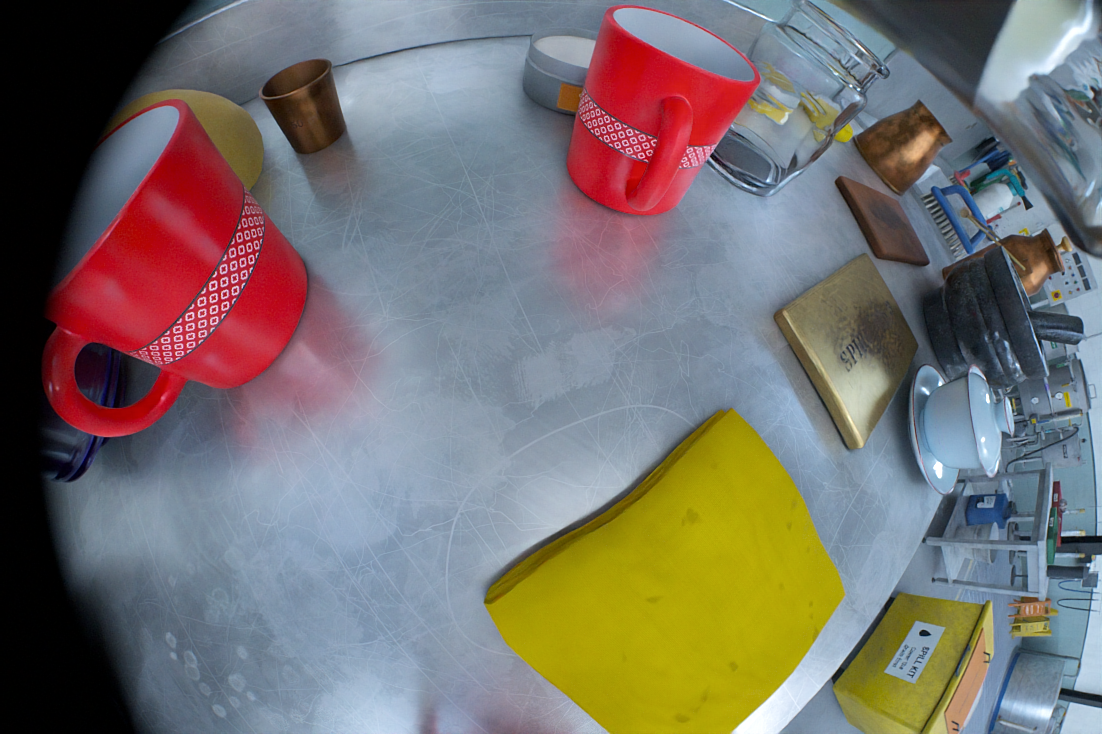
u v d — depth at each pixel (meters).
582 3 0.172
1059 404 1.761
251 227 0.060
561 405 0.141
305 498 0.092
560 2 0.164
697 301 0.180
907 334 0.250
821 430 0.196
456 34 0.152
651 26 0.107
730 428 0.161
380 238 0.122
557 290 0.151
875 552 0.199
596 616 0.116
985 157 0.903
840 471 0.197
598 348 0.153
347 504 0.099
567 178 0.166
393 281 0.122
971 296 0.239
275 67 0.080
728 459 0.154
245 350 0.075
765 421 0.180
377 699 0.083
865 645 1.248
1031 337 0.191
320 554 0.090
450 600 0.107
